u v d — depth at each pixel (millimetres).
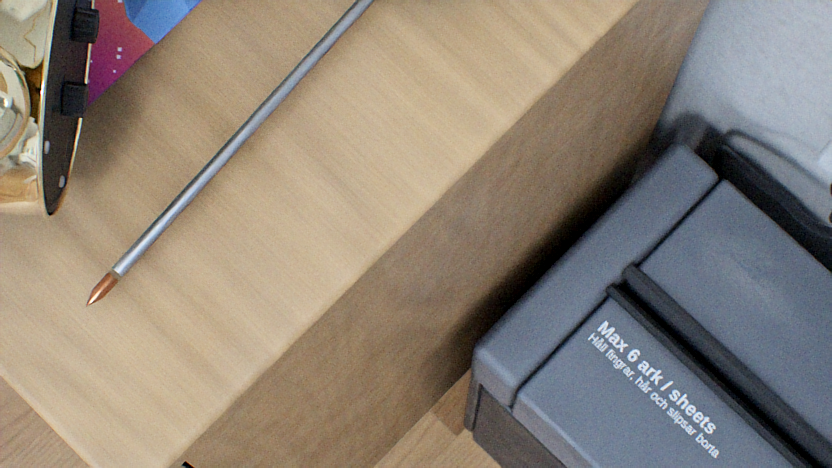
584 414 1032
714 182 1071
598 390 1035
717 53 1064
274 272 649
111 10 673
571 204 1041
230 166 660
